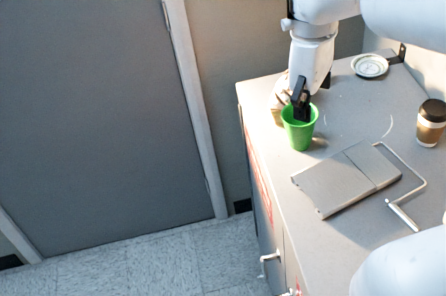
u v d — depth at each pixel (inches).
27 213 71.83
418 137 41.67
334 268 35.37
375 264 18.16
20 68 53.52
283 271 48.45
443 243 17.26
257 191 56.53
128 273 77.24
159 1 50.82
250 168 58.71
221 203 78.32
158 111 62.05
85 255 80.77
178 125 64.55
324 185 39.49
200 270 75.80
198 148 71.02
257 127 46.60
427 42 15.55
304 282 35.10
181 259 77.65
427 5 14.67
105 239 80.55
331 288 34.34
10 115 57.99
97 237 79.70
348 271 35.05
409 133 43.36
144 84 58.44
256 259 75.75
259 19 54.73
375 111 45.86
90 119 60.84
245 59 58.51
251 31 55.71
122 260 79.08
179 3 50.75
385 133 43.76
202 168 71.99
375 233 36.88
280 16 54.97
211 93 61.44
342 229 37.53
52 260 81.00
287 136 43.28
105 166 67.65
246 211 82.07
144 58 55.69
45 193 69.36
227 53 57.34
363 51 60.63
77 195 71.02
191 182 73.90
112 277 77.15
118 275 77.25
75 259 80.49
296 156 43.36
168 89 59.72
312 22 23.92
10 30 49.99
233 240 78.74
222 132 67.04
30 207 70.97
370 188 38.64
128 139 64.67
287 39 57.52
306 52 28.62
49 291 77.00
